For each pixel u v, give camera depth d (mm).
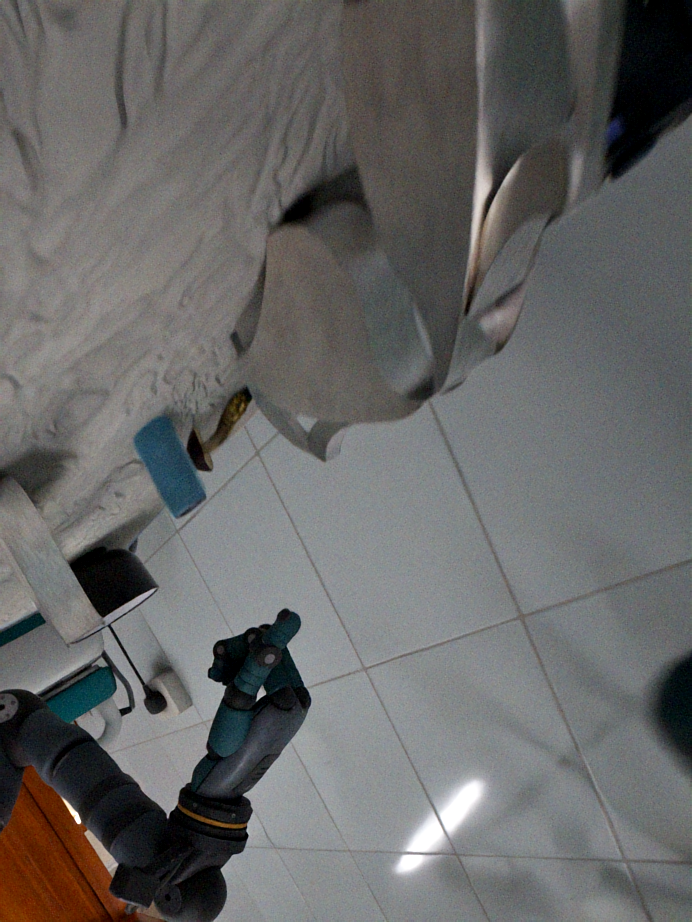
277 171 239
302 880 1173
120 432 399
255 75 188
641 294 402
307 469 666
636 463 452
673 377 412
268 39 179
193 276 274
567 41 149
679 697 65
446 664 669
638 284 401
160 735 1289
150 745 1354
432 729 733
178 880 456
